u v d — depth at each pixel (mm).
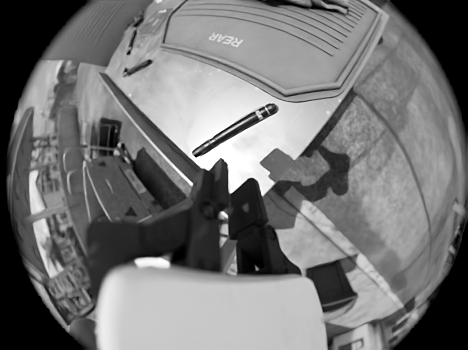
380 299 700
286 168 173
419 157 456
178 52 177
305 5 81
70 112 2382
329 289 654
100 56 255
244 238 79
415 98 341
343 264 866
